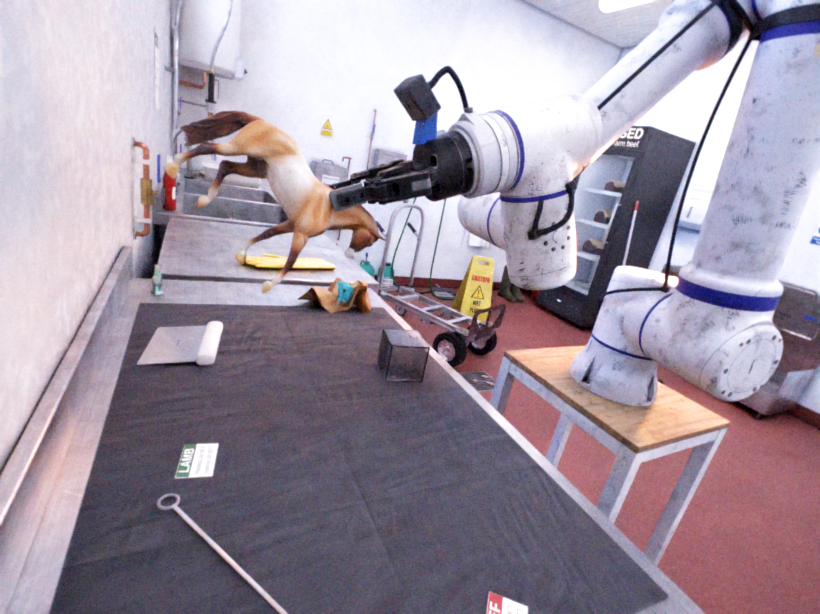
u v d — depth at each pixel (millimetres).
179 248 1336
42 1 446
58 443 462
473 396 813
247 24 3182
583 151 547
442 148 481
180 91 3155
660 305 851
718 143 3864
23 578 363
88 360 591
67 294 561
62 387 484
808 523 2099
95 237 717
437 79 482
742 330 716
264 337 872
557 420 2566
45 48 458
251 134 430
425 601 412
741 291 704
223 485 496
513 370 1079
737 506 2116
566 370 1062
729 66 3797
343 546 451
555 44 4370
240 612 370
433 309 3269
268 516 468
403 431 663
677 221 824
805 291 3297
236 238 1593
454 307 4176
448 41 3881
